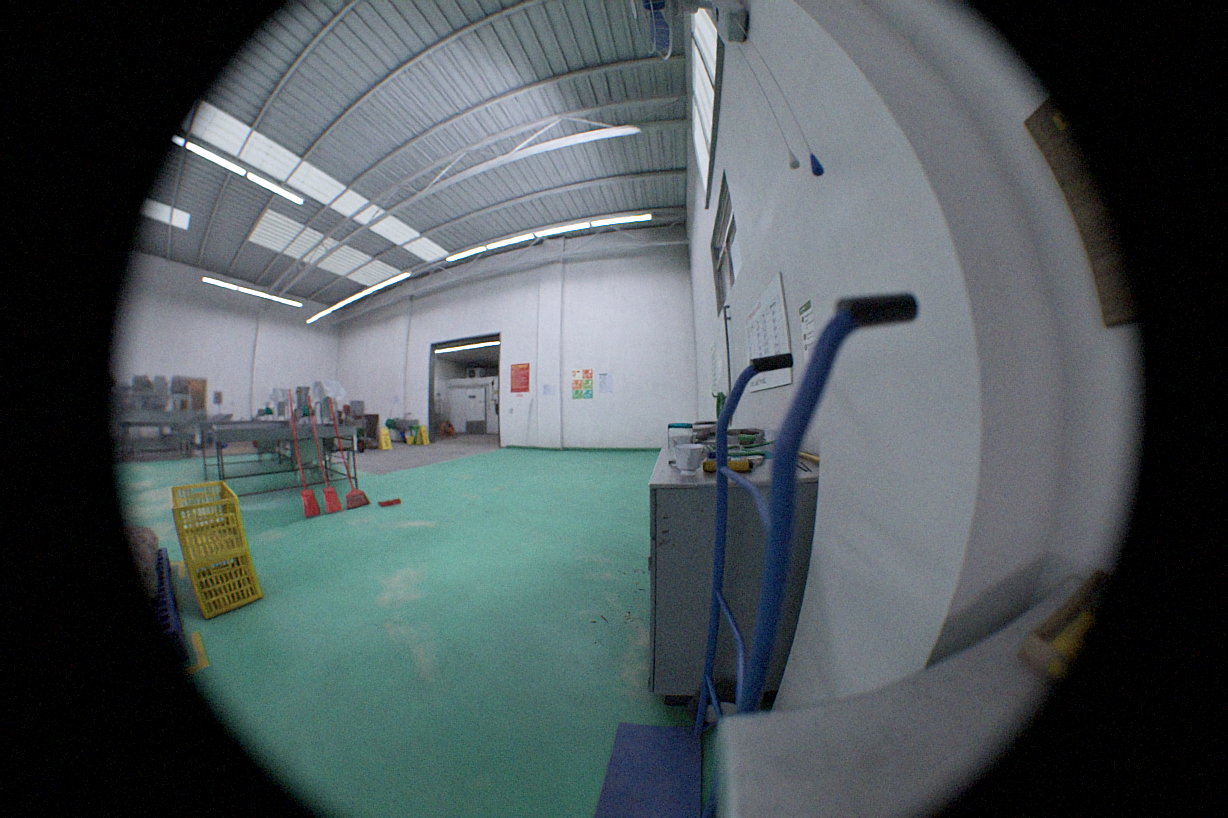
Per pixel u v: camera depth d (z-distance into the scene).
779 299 1.258
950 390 0.193
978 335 0.153
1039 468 0.122
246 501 1.423
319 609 0.749
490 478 4.084
